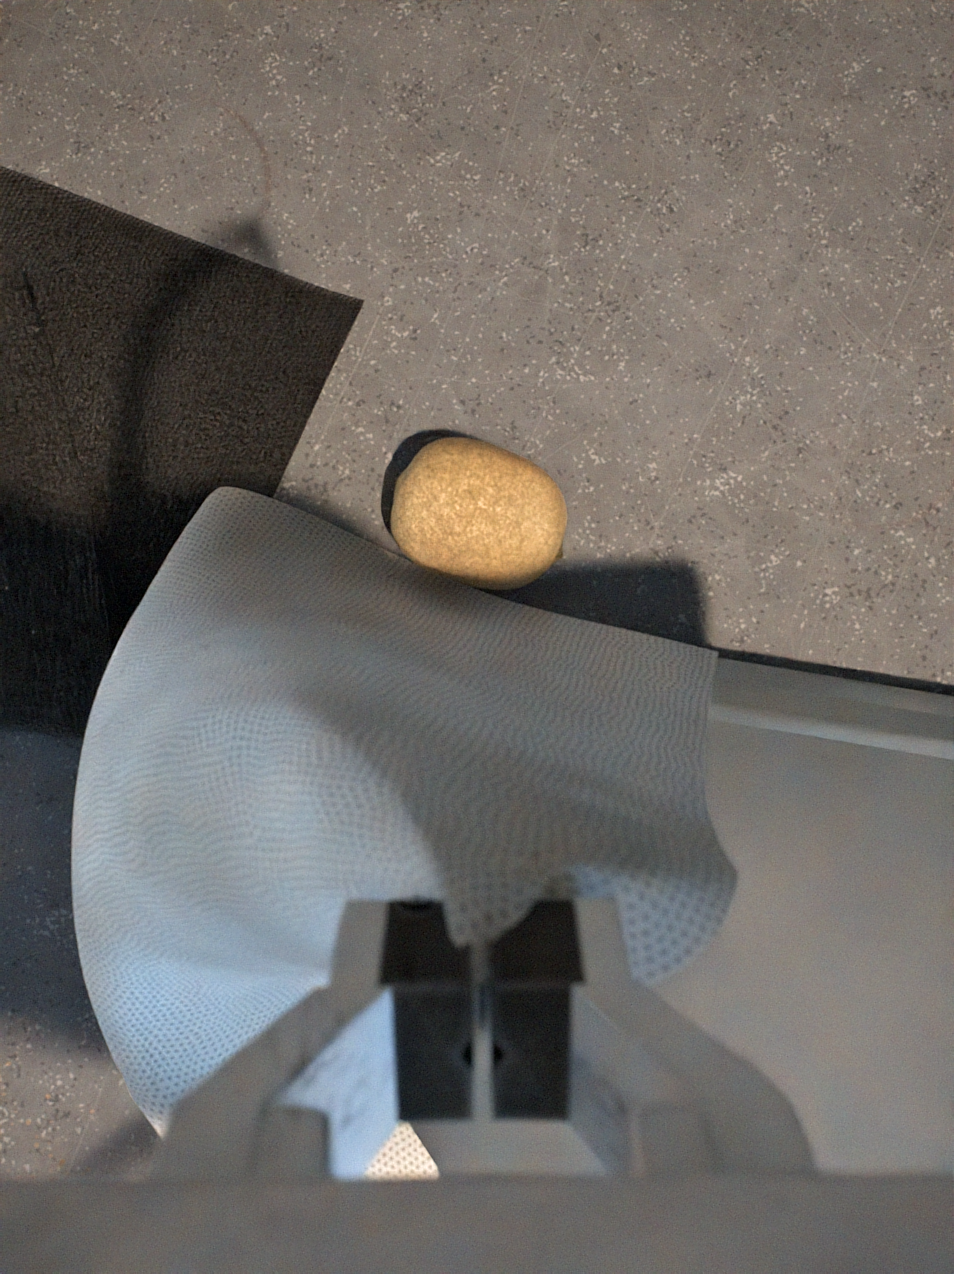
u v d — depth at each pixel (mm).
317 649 232
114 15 359
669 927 131
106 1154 303
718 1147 87
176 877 203
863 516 329
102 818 231
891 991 306
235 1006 280
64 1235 71
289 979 276
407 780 145
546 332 340
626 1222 72
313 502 332
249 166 350
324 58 356
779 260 342
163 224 347
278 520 321
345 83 354
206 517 318
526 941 115
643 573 327
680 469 332
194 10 359
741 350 338
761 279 341
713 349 338
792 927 309
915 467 331
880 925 309
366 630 270
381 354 339
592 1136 110
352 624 272
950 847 312
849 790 315
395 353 339
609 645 302
